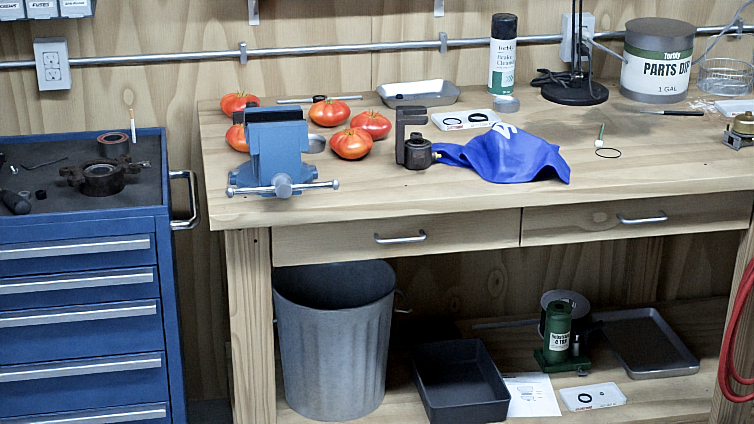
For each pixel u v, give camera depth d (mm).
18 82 2593
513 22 2648
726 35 2730
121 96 2653
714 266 3193
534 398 2720
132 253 2269
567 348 2820
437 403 2693
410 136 2354
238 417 2382
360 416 2643
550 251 3068
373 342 2561
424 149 2285
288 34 2661
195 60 2648
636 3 2791
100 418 2397
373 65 2735
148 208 2230
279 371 2823
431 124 2549
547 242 2331
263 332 2301
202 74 2666
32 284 2230
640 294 3133
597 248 3093
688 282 3201
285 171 2072
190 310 2942
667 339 2963
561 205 2298
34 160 2488
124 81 2638
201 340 2989
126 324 2338
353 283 2750
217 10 2605
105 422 2404
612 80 2841
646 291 3132
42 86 2562
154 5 2573
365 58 2724
